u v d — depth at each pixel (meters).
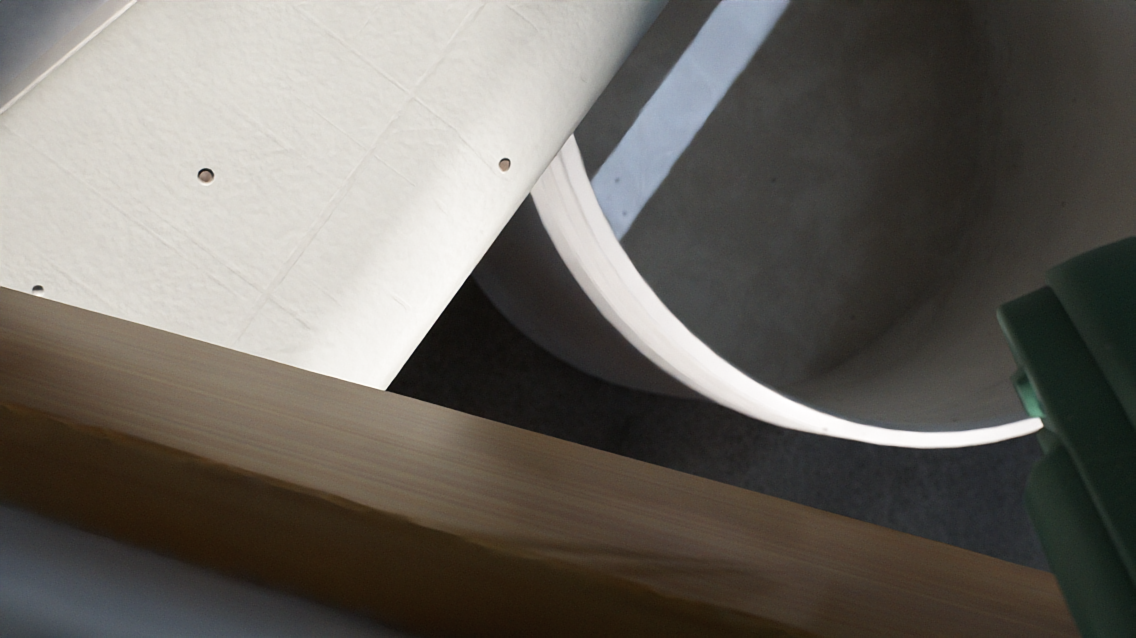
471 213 0.258
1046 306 0.115
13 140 0.241
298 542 0.128
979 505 1.085
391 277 0.254
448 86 0.255
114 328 0.163
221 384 0.151
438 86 0.254
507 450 0.150
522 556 0.123
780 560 0.135
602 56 0.264
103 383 0.143
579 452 0.155
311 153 0.250
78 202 0.243
